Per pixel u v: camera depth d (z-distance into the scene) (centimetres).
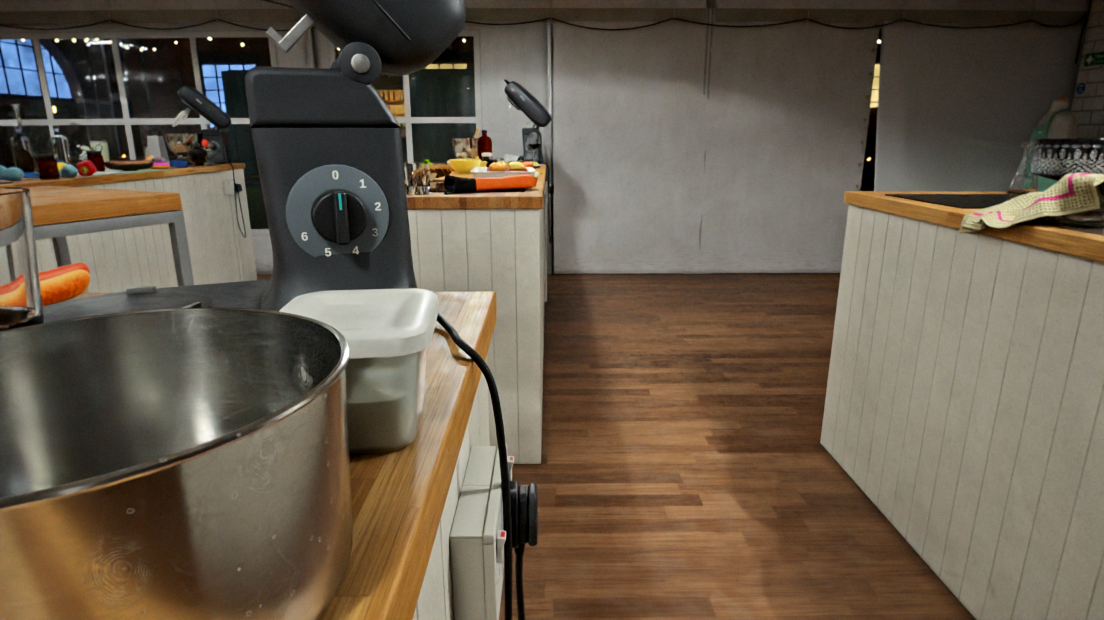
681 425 246.4
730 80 478.5
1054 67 481.3
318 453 21.8
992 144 493.4
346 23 50.4
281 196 50.6
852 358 206.6
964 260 150.3
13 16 460.3
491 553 46.8
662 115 483.4
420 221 195.1
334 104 50.6
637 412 258.1
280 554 20.4
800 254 512.8
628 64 474.5
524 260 198.5
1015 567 133.6
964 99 484.5
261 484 19.2
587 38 469.3
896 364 180.2
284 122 49.7
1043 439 126.0
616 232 507.8
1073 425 118.6
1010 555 135.1
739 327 372.2
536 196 192.3
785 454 223.7
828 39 471.4
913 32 472.4
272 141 49.6
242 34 471.7
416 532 29.6
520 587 59.4
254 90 48.3
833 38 471.1
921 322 167.9
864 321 198.6
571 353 328.2
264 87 48.5
